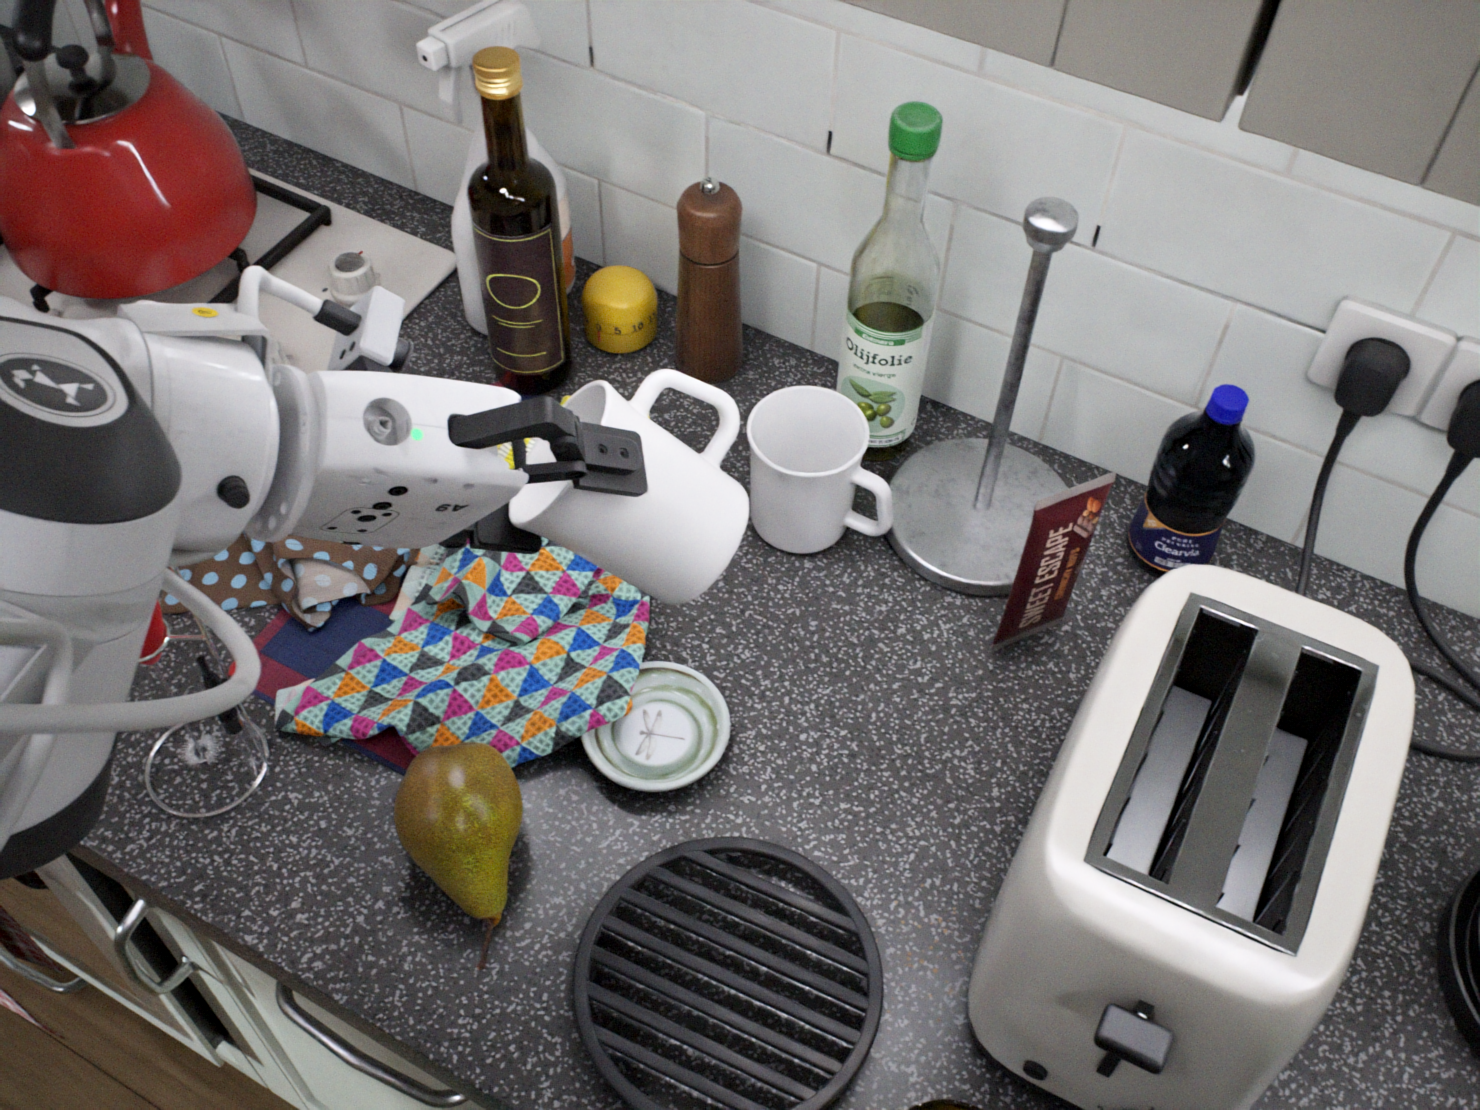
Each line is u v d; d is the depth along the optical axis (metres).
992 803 0.929
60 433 0.437
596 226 1.208
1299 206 0.875
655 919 0.876
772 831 0.913
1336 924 0.680
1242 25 0.451
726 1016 0.822
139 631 0.482
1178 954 0.669
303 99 1.287
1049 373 1.069
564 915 0.876
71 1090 1.694
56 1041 1.729
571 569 1.009
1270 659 0.770
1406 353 0.900
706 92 1.047
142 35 1.165
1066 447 1.114
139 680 0.973
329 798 0.922
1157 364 1.013
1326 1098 0.818
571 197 1.199
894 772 0.941
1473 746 0.962
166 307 0.575
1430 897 0.894
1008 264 1.018
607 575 1.012
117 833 0.904
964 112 0.948
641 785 0.905
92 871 1.135
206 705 0.404
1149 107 0.879
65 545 0.435
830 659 0.994
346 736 0.932
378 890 0.884
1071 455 1.115
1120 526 1.072
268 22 1.237
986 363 1.094
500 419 0.611
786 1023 0.838
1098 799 0.718
